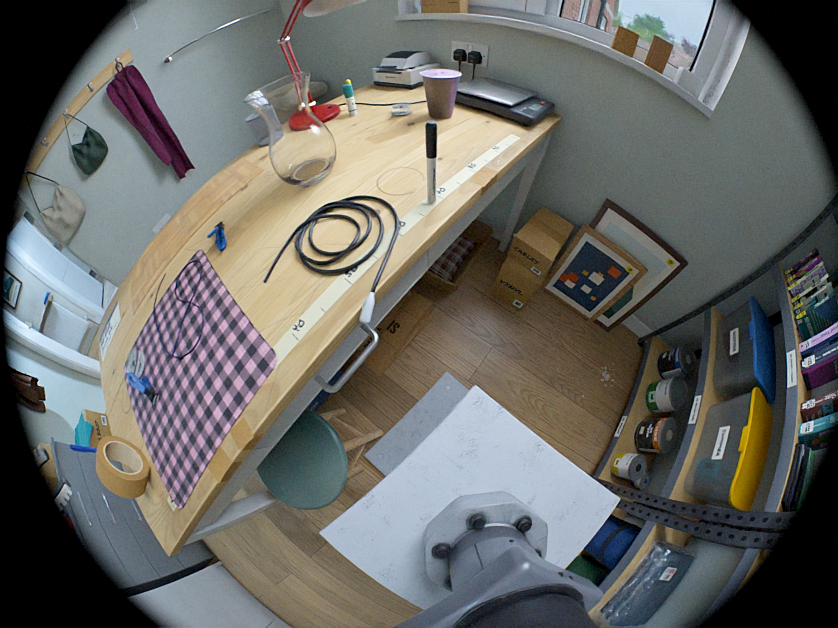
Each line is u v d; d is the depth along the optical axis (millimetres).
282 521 663
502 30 423
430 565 181
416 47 613
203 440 204
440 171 400
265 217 368
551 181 803
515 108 481
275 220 362
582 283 953
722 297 480
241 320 280
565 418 869
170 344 261
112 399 198
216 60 531
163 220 843
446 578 170
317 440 473
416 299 1096
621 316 920
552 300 1106
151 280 320
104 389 202
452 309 1095
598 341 1008
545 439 837
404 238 333
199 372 245
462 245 1181
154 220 788
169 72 357
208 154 896
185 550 337
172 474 169
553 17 339
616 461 641
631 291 820
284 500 396
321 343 270
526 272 874
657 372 805
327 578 542
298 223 355
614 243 762
